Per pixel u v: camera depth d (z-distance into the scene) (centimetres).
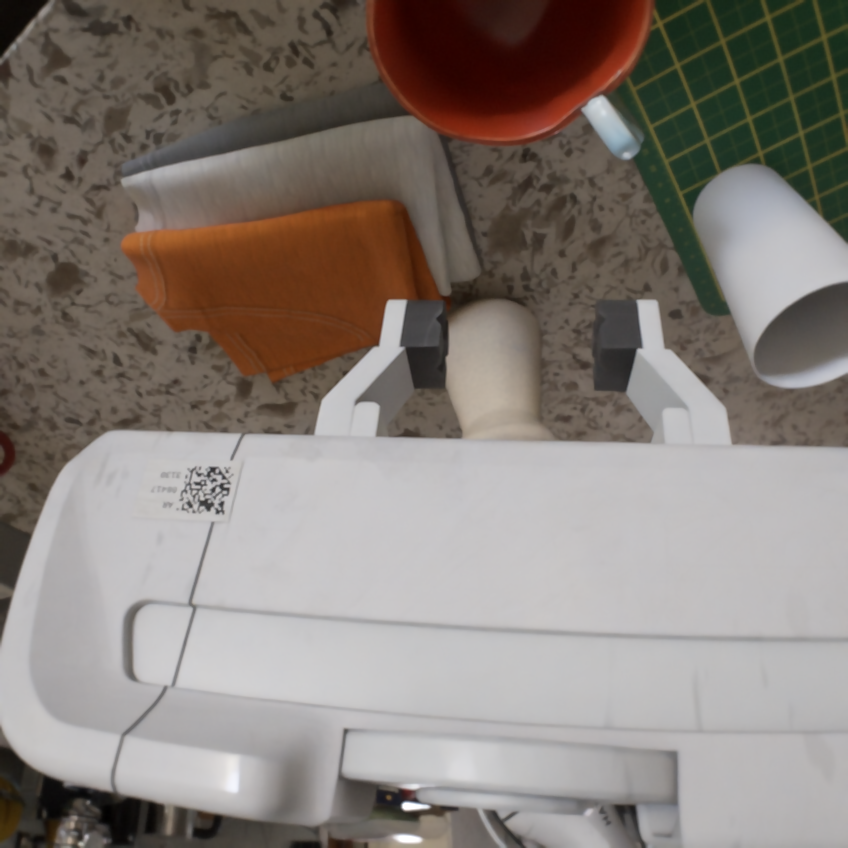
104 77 30.2
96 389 48.2
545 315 44.5
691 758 9.4
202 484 13.1
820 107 32.4
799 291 28.1
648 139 34.1
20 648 11.1
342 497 12.6
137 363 46.3
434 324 15.8
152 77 30.5
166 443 13.8
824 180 36.1
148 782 9.3
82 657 11.2
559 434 55.1
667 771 9.2
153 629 11.9
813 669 10.0
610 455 12.4
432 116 26.7
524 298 43.2
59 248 38.1
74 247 38.1
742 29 29.2
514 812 56.5
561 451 12.6
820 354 33.5
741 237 32.4
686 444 12.5
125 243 36.4
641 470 12.1
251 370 46.8
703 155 34.9
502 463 12.5
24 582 12.0
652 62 30.7
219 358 46.3
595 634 10.8
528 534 11.7
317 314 41.5
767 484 11.6
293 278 38.2
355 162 32.5
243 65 30.4
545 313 44.3
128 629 11.9
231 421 51.9
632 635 10.6
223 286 38.6
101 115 31.8
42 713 10.2
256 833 178.0
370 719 10.4
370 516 12.3
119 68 29.9
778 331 35.2
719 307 44.1
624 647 10.7
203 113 32.2
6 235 37.0
